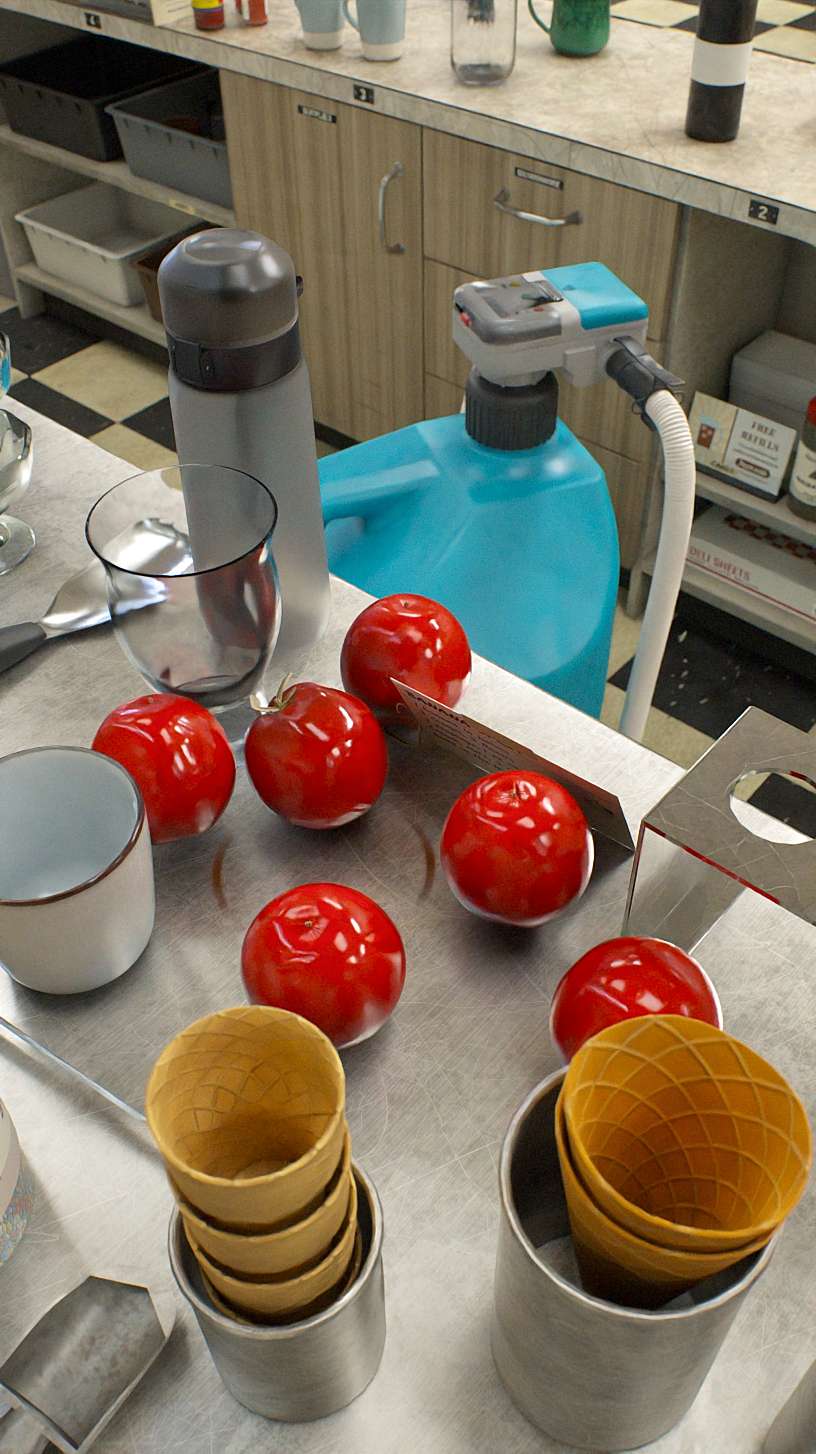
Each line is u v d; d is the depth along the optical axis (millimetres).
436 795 647
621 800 643
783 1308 463
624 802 642
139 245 2611
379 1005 505
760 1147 361
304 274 2167
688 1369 376
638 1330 342
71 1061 540
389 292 2055
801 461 1774
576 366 1198
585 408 1914
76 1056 542
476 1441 432
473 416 1253
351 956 494
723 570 1984
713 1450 428
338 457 1381
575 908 595
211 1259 395
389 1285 471
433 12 2086
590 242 1738
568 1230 478
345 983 492
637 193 1645
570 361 1192
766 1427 433
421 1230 486
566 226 1750
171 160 2309
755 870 477
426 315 2028
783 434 1815
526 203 1773
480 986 565
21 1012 558
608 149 1635
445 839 558
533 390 1230
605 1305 335
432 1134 515
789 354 1920
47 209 2782
